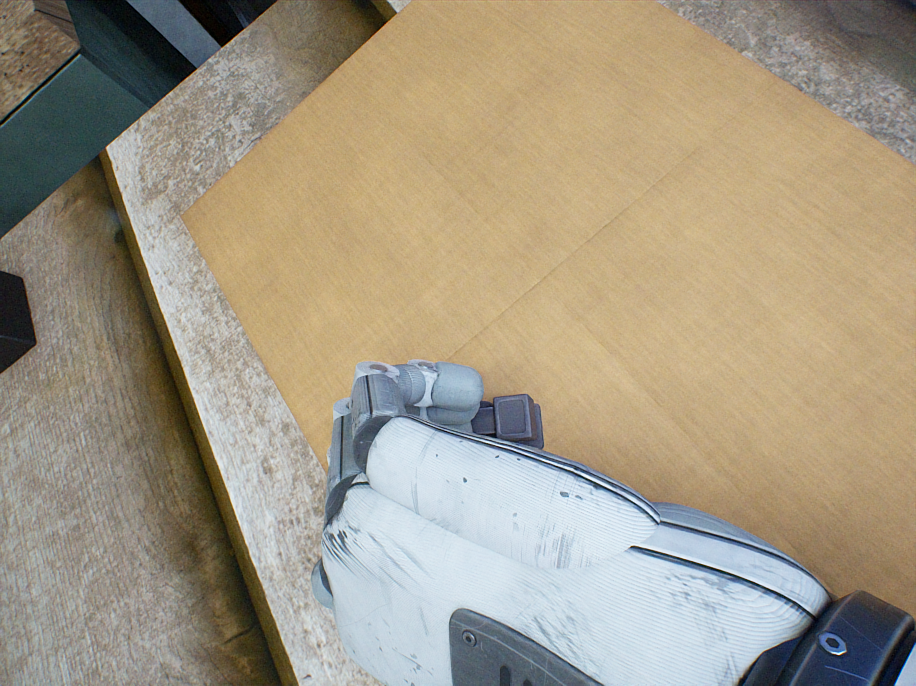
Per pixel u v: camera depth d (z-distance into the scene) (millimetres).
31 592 306
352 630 124
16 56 358
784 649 73
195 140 362
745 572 81
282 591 254
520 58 284
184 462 293
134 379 322
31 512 323
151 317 331
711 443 206
